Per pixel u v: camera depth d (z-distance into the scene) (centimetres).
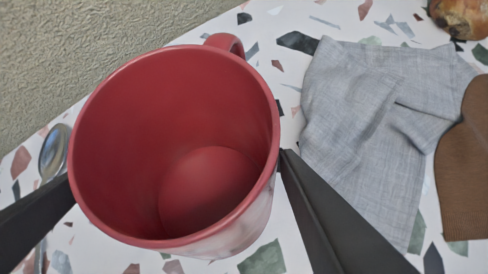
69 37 41.5
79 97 52.9
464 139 23.9
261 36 36.1
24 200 6.8
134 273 26.9
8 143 50.1
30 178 34.8
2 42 34.9
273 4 38.3
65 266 28.5
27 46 38.0
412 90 27.4
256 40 35.9
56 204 7.8
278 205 27.1
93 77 51.2
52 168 33.9
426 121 27.1
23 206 6.5
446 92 27.2
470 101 26.5
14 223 5.9
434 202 23.9
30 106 47.0
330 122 26.7
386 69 29.7
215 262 26.0
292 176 7.4
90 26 42.3
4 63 37.5
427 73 28.2
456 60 28.2
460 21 28.1
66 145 33.8
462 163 24.1
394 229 23.6
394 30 32.7
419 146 24.6
